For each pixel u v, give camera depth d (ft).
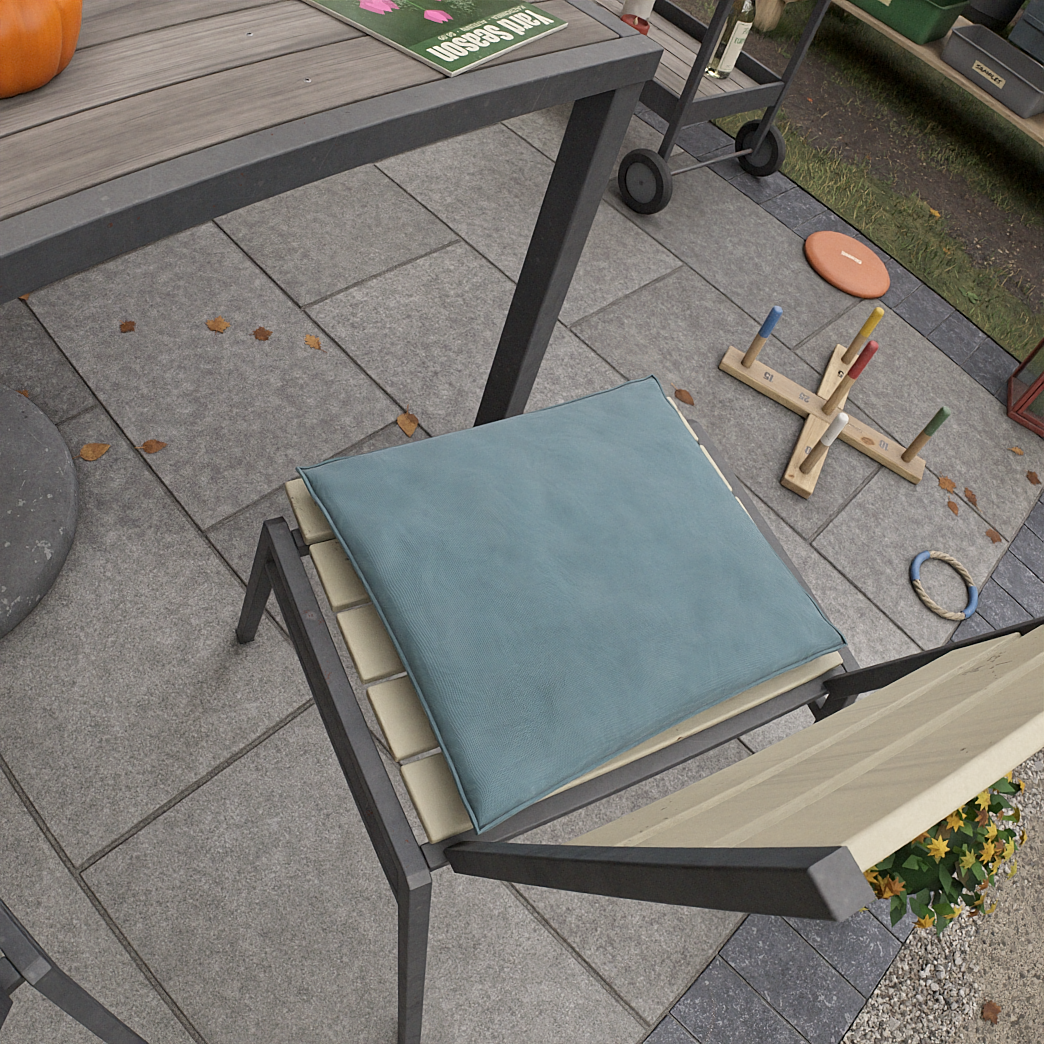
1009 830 3.378
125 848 3.247
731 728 2.597
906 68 10.196
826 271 6.716
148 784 3.419
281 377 4.822
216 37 2.316
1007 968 3.823
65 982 1.850
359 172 6.070
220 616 3.934
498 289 5.683
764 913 1.014
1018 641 1.919
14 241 1.685
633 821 1.688
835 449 5.626
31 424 4.030
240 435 4.531
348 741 2.295
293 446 4.577
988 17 12.440
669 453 2.884
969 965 3.794
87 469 4.179
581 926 3.535
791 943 3.689
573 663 2.325
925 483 5.673
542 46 2.714
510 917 3.490
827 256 6.812
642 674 2.376
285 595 2.735
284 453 4.537
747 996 3.508
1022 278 7.779
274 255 5.370
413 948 2.369
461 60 2.496
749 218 6.992
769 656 2.574
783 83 6.656
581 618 2.410
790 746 1.850
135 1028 2.878
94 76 2.083
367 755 2.280
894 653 4.782
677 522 2.685
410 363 5.117
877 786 1.196
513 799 2.152
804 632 2.658
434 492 2.544
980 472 5.907
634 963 3.491
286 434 4.609
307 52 2.364
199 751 3.558
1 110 1.924
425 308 5.414
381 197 5.958
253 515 4.281
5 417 4.001
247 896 3.275
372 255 5.583
